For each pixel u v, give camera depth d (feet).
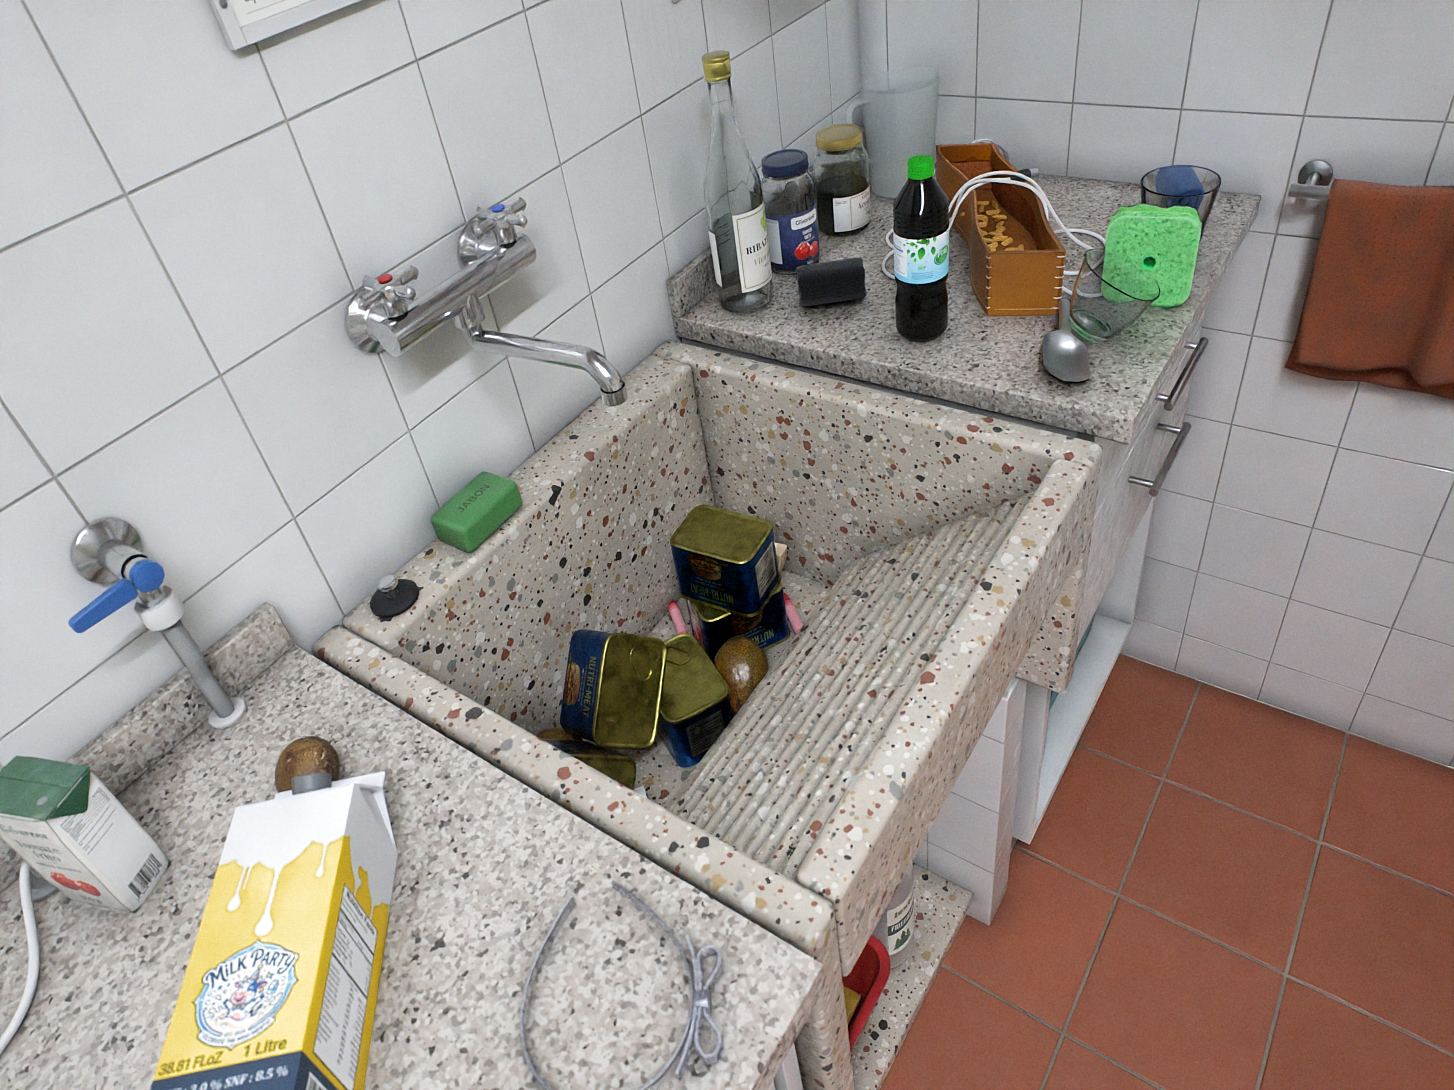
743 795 3.052
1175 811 5.478
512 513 3.529
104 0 2.253
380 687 3.005
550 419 3.868
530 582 3.662
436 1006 2.145
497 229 3.152
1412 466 4.614
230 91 2.530
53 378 2.373
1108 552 4.306
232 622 2.951
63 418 2.414
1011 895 5.267
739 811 3.016
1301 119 4.076
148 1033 2.204
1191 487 5.361
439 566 3.391
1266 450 4.987
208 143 2.519
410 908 2.336
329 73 2.735
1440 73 3.735
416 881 2.389
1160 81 4.300
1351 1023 4.559
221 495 2.811
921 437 3.633
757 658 3.908
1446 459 4.509
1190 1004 4.722
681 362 4.186
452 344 3.360
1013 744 4.370
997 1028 4.779
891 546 4.052
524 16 3.232
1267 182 4.282
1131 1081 4.517
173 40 2.390
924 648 2.992
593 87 3.574
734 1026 2.014
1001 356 3.693
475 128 3.192
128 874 2.411
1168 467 4.232
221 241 2.615
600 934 2.212
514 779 2.576
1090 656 5.881
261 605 3.011
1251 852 5.235
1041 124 4.710
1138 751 5.799
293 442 2.956
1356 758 5.547
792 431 4.024
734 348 4.215
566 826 2.441
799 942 2.207
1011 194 4.385
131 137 2.371
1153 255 3.665
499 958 2.206
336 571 3.216
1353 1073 4.410
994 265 3.785
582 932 2.222
